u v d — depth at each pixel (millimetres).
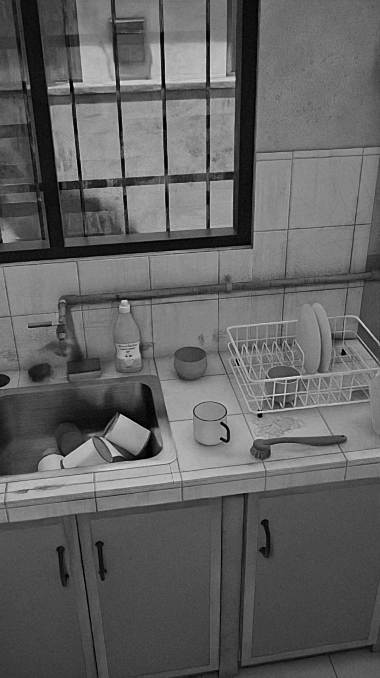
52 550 1560
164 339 1963
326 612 1845
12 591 1605
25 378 1895
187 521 1585
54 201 1738
